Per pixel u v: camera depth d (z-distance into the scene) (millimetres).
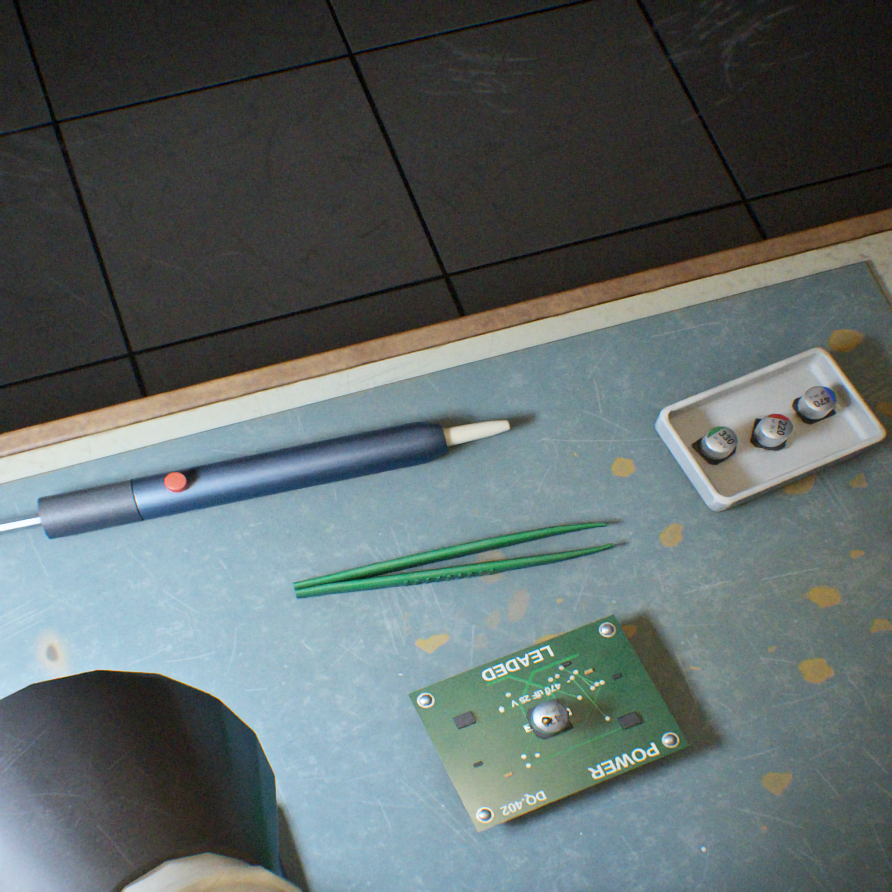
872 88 1525
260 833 311
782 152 1493
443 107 1510
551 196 1470
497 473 532
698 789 488
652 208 1466
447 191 1471
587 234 1453
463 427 526
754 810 486
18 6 1557
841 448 534
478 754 481
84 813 291
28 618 509
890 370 549
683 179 1479
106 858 284
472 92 1518
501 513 526
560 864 479
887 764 492
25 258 1437
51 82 1518
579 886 476
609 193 1472
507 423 527
